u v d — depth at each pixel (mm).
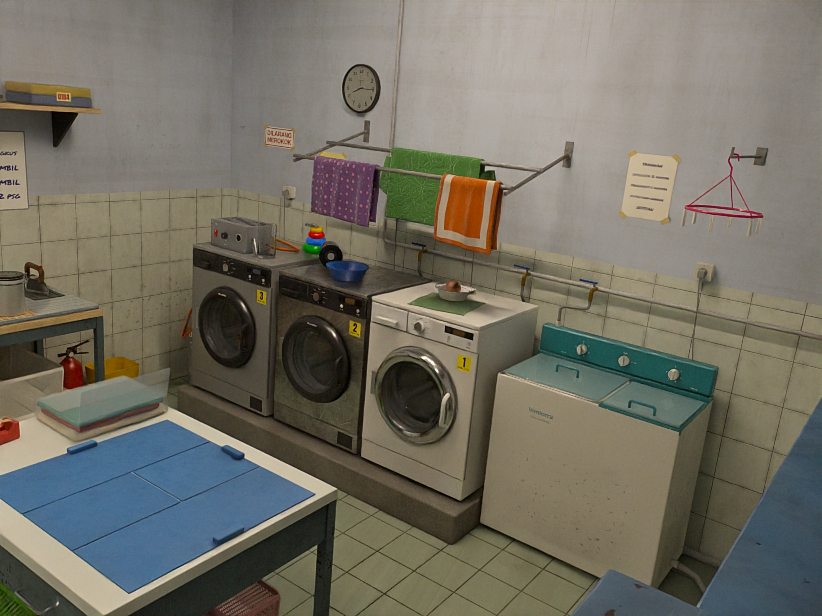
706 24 2982
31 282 3674
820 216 2852
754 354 3075
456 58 3690
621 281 3364
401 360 3339
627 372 3271
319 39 4202
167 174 4462
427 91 3824
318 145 4340
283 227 4630
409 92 3892
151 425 2381
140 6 4093
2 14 3550
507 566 3155
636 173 3242
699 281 3101
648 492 2890
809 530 424
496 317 3262
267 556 1926
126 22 4048
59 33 3777
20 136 3732
